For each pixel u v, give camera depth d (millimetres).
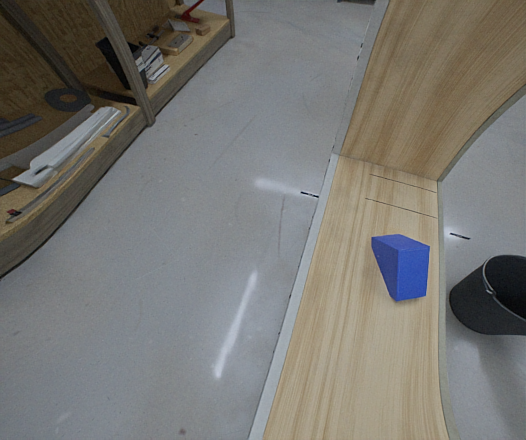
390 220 402
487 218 1558
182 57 2071
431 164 429
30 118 1585
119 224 1431
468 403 1068
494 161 1821
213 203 1528
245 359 1116
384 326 321
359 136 431
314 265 359
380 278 353
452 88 334
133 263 1318
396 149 429
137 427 978
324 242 378
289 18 2928
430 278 356
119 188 1558
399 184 441
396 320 325
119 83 1851
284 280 1304
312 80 2246
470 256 1417
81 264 1301
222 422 994
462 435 1021
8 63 1590
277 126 1903
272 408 272
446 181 1701
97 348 1107
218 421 995
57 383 1048
